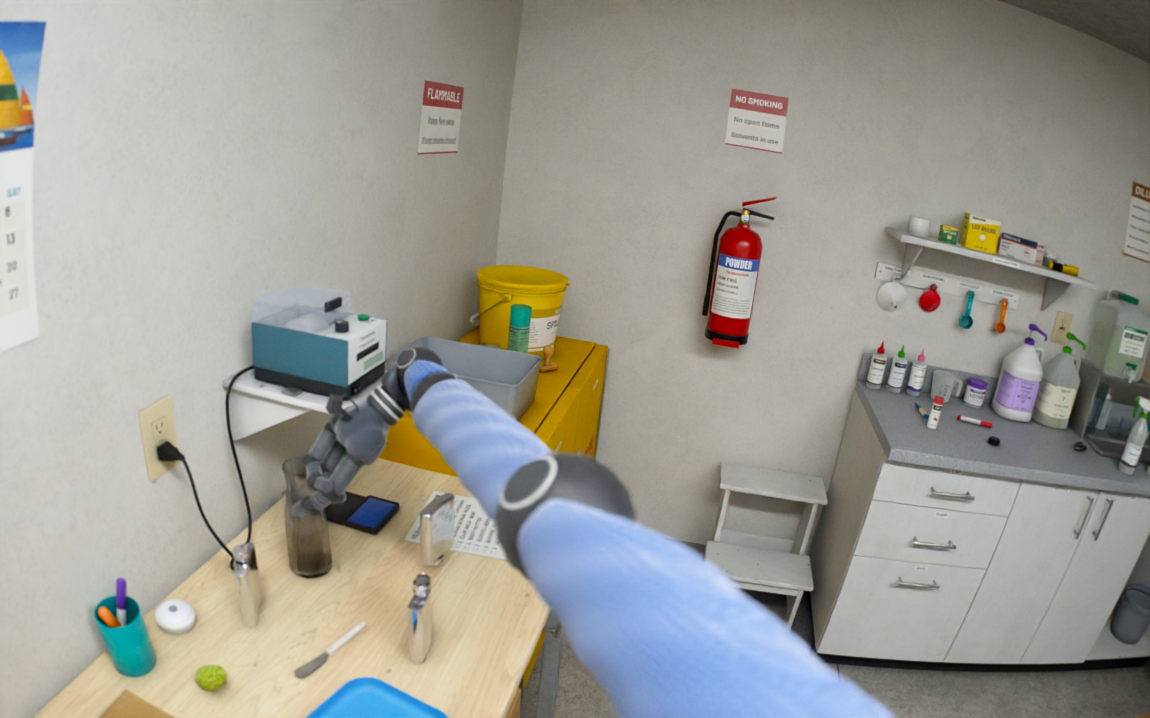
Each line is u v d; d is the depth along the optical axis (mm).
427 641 946
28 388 641
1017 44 1925
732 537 2604
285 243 1222
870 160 2185
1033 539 1823
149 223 840
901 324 2319
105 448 805
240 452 1171
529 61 2323
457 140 1964
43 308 655
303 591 1039
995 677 2028
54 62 572
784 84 2175
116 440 829
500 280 2035
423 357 998
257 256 1139
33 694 607
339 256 1439
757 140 2249
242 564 914
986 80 1999
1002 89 1993
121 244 789
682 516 2701
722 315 2282
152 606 917
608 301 2517
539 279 2105
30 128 565
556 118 2366
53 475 695
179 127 855
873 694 2002
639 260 2453
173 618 858
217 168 972
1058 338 2184
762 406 2511
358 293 1559
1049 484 1766
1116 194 1976
